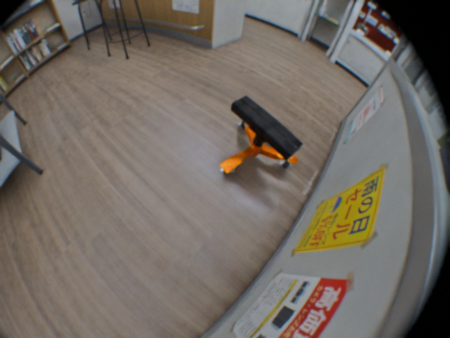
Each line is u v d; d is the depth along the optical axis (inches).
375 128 15.06
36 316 18.38
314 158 31.92
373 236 7.76
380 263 5.84
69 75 45.13
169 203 28.08
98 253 24.59
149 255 24.90
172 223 26.87
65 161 31.08
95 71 44.31
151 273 23.86
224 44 49.78
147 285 23.12
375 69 38.96
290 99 38.70
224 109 36.13
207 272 24.11
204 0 32.89
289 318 9.72
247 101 24.34
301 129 34.79
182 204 28.05
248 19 66.69
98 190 28.72
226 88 39.11
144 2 42.87
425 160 4.89
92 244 25.08
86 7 50.72
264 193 28.90
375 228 7.98
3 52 32.12
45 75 48.19
